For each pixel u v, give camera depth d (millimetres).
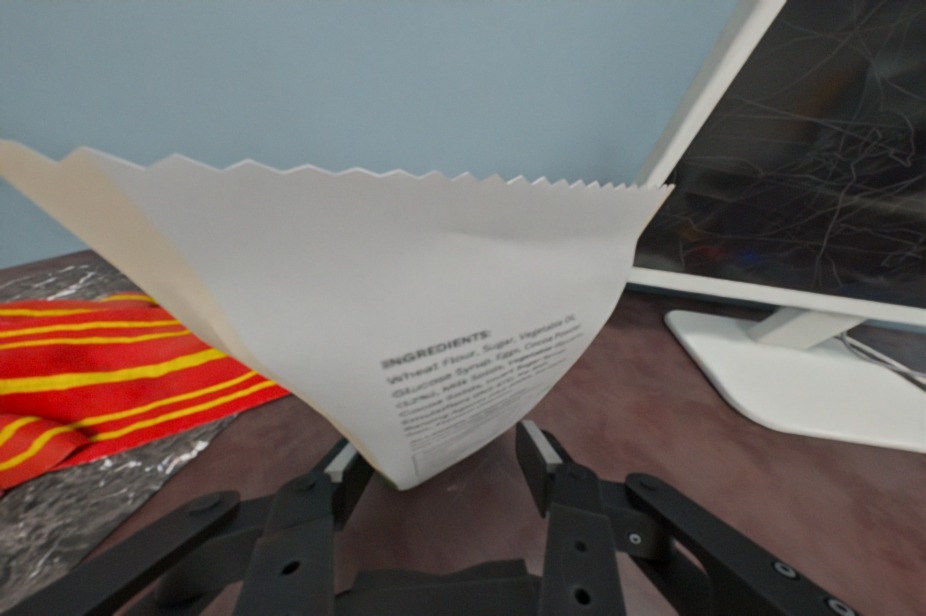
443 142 272
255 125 280
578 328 55
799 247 158
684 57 208
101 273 257
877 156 121
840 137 118
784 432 198
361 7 207
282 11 214
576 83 227
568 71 221
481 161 282
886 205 136
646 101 230
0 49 255
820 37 97
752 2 97
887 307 184
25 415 134
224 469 134
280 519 56
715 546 52
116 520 112
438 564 114
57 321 158
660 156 134
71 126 303
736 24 102
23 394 135
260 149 299
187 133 294
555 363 61
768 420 195
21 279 235
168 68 251
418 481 101
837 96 108
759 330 281
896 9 90
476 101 244
